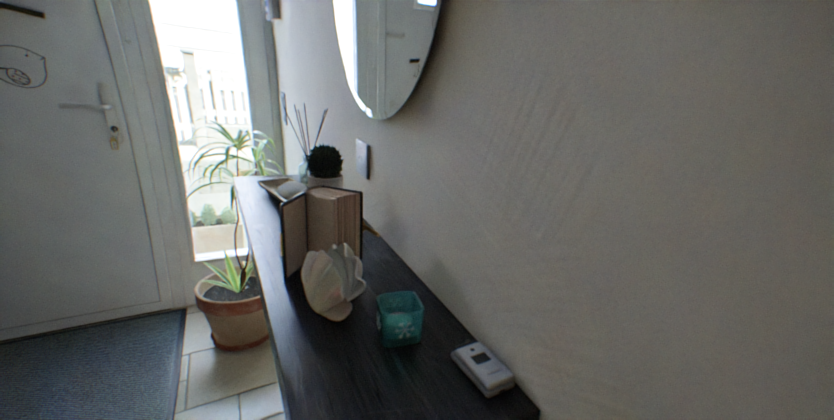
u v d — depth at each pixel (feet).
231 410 5.521
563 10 1.412
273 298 2.340
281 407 5.576
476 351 1.911
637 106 1.203
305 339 2.021
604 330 1.382
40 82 5.898
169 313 7.350
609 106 1.281
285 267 2.477
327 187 2.723
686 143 1.097
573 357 1.520
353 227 2.720
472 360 1.852
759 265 0.993
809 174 0.908
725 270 1.051
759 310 1.004
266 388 5.865
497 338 1.938
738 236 1.020
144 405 5.570
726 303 1.059
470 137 1.971
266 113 7.119
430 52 2.243
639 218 1.227
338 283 2.033
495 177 1.822
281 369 1.831
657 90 1.151
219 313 6.123
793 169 0.927
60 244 6.530
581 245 1.426
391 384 1.777
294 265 2.575
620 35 1.235
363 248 3.018
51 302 6.734
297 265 2.611
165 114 6.551
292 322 2.142
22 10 5.601
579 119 1.384
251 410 5.525
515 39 1.630
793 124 0.922
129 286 7.075
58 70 5.924
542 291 1.625
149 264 7.083
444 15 2.081
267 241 3.034
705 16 1.046
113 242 6.778
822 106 0.886
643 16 1.174
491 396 1.743
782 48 0.930
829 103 0.878
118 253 6.854
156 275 7.177
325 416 1.613
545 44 1.492
